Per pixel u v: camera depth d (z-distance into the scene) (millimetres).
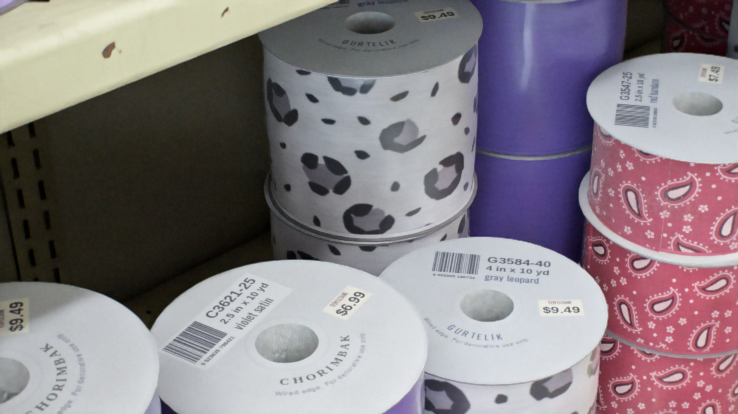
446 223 779
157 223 1067
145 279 1082
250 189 1121
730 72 809
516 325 704
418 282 735
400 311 624
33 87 373
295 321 619
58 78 377
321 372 590
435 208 771
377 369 591
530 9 786
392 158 740
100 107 983
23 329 540
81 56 380
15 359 525
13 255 984
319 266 654
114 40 385
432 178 758
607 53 820
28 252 1061
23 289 561
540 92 814
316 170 752
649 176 749
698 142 743
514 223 866
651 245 770
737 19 839
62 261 1011
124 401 504
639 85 797
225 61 1046
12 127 375
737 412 846
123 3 388
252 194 1125
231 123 1077
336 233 771
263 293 637
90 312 548
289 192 776
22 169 953
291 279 646
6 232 972
